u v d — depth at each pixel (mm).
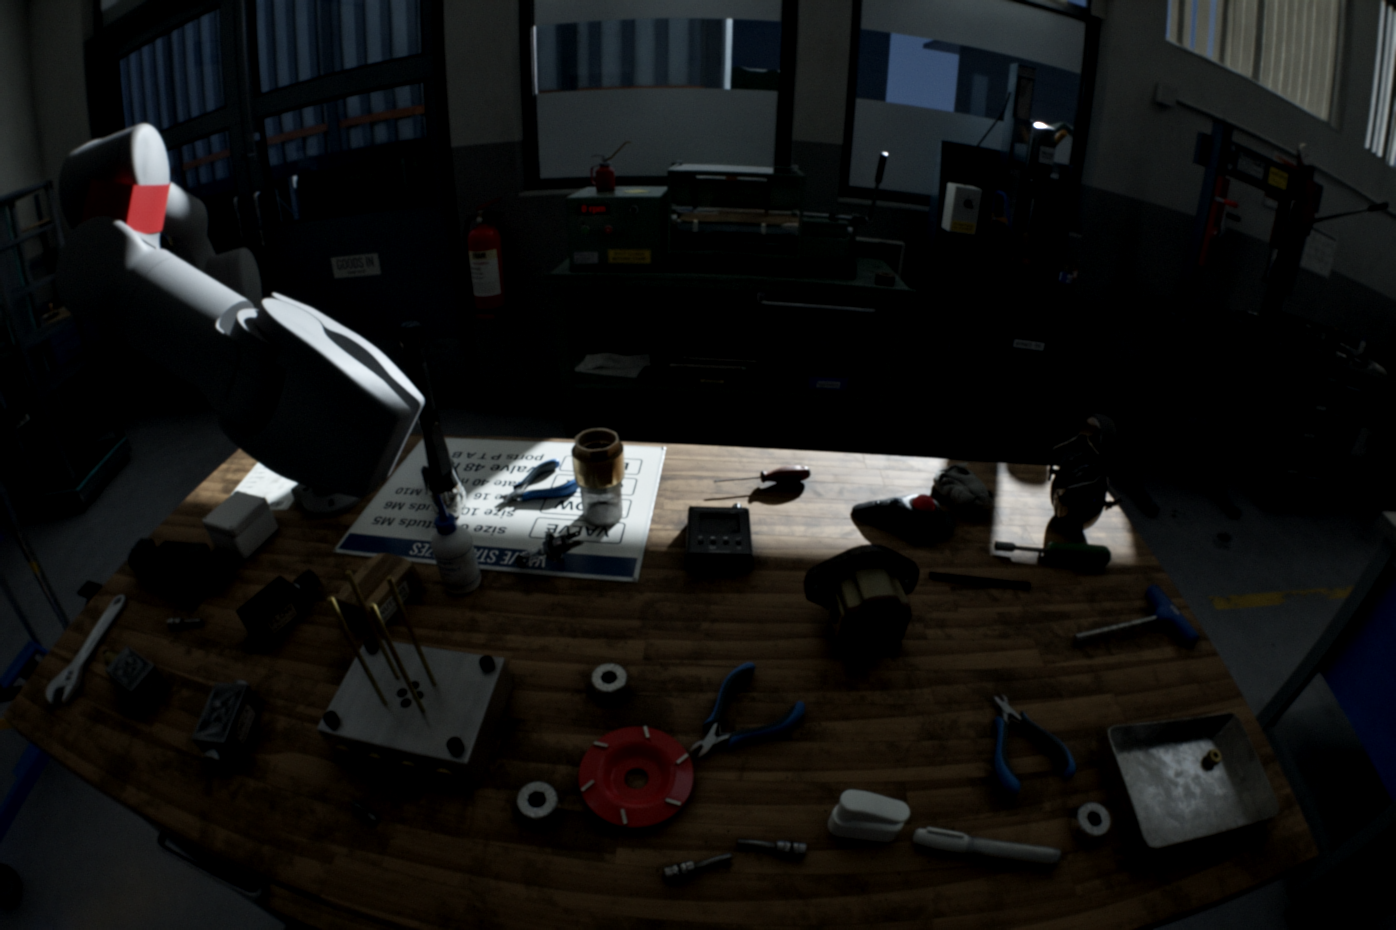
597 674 566
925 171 2261
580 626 641
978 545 767
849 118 2149
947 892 392
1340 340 2203
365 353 336
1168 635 610
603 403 2758
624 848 433
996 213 2039
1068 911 359
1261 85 1616
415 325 642
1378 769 700
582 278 1938
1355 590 877
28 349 1602
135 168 236
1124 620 638
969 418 2130
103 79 1867
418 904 371
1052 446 2166
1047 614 655
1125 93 1827
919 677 585
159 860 913
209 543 714
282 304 304
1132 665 577
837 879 410
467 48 1957
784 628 646
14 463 1995
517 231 2402
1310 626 1601
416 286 2684
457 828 434
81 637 524
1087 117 1997
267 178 2358
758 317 2568
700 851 433
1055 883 383
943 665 597
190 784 411
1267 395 2262
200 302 265
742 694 571
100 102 1915
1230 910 853
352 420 299
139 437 2673
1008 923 361
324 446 298
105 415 2940
